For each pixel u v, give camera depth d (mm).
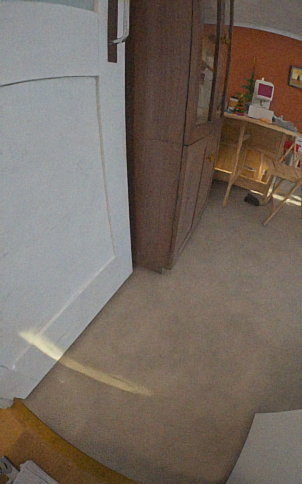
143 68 408
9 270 366
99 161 501
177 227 740
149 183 670
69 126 363
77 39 234
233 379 604
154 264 953
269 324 771
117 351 699
